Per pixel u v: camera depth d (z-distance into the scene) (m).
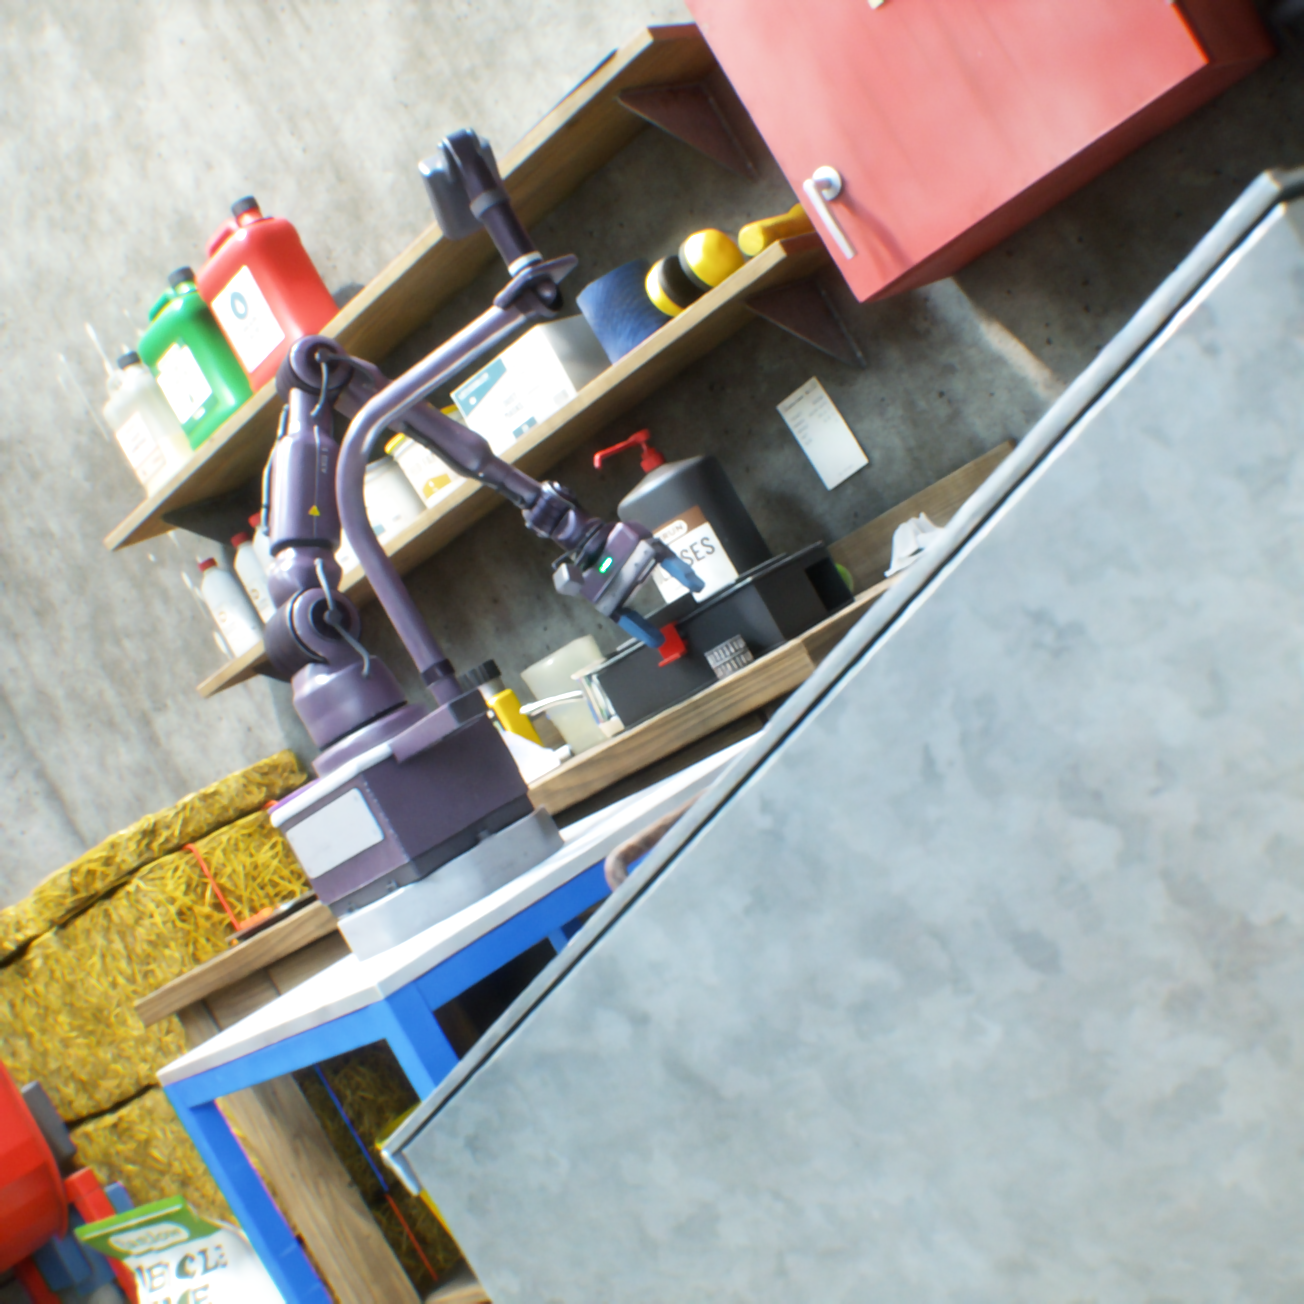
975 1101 0.618
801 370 2.459
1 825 3.839
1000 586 0.548
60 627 3.732
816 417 2.465
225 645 3.414
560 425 2.454
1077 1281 0.617
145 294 3.227
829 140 2.052
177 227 3.118
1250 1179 0.562
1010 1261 0.632
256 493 3.218
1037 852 0.571
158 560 3.454
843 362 2.416
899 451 2.409
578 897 1.561
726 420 2.560
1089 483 0.520
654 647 1.961
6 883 3.795
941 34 1.931
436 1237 3.105
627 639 2.804
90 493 3.518
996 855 0.580
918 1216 0.651
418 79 2.691
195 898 3.049
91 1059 3.308
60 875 3.198
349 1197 2.838
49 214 3.320
